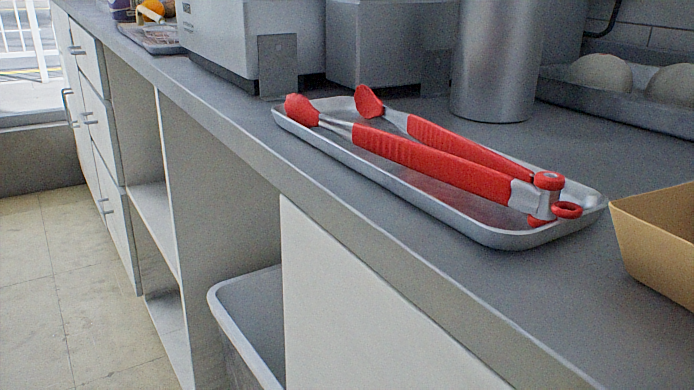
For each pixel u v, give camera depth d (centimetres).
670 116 45.6
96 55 121.9
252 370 75.5
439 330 27.1
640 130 48.2
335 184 35.3
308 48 56.8
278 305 98.4
